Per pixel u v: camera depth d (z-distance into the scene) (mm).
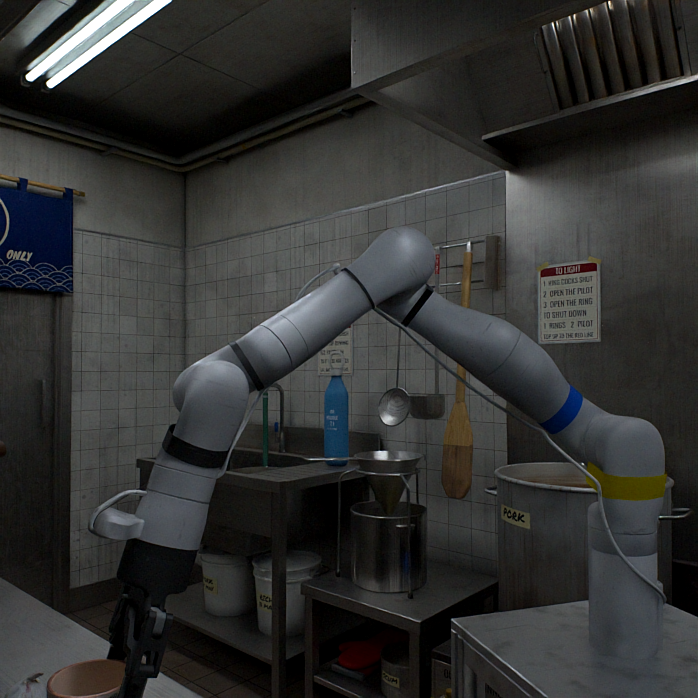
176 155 3572
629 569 846
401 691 1943
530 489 1585
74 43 2252
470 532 2310
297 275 2963
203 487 660
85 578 3121
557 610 1024
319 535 2831
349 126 2760
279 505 2162
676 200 1868
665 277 1885
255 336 716
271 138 3030
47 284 2947
